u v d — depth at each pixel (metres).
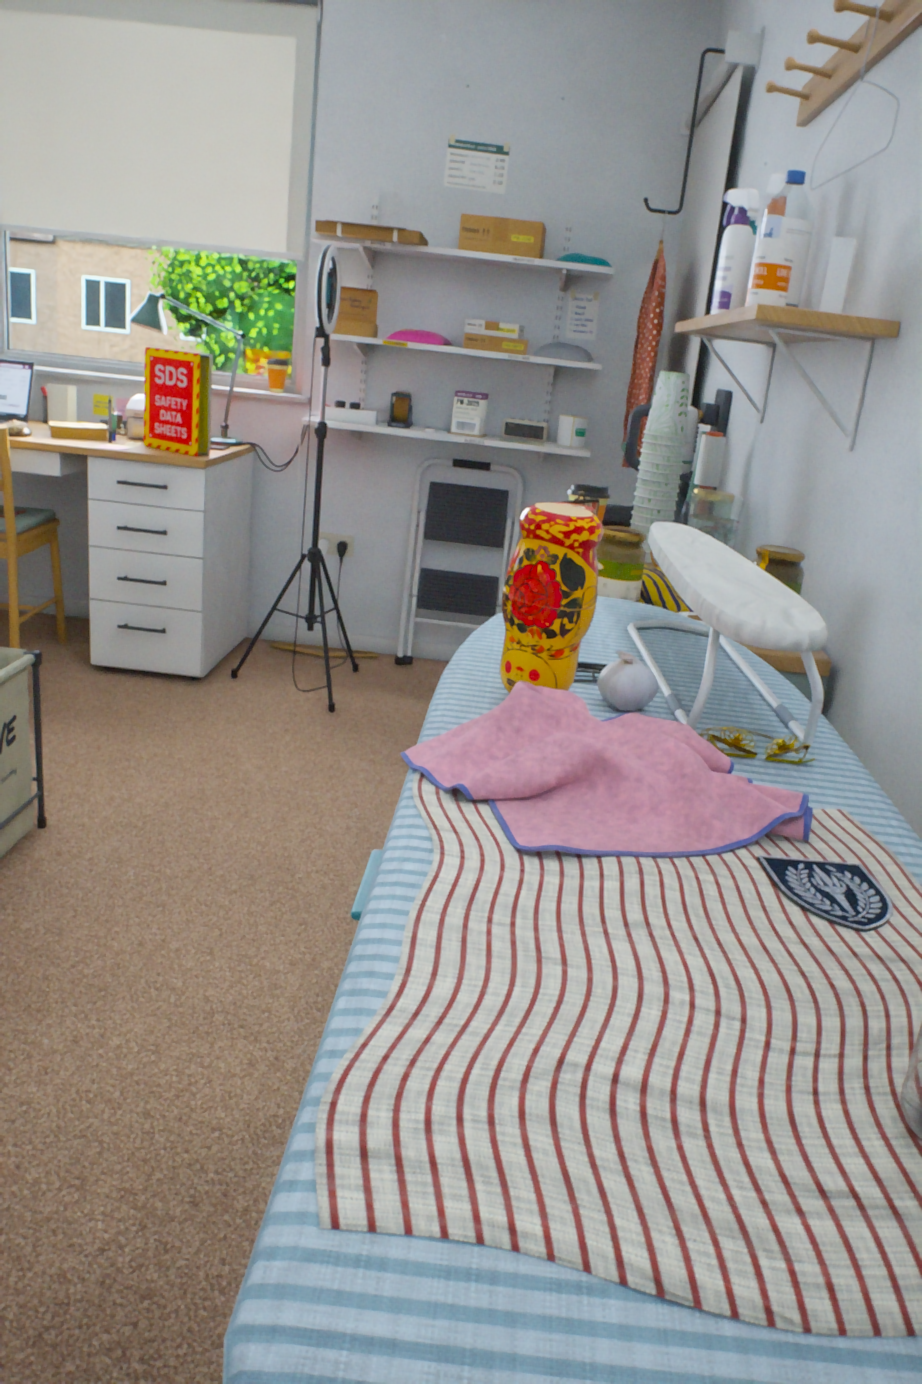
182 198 3.526
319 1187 0.350
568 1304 0.319
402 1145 0.374
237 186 3.507
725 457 2.353
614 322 3.573
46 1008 1.770
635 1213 0.355
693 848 0.632
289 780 2.782
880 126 1.443
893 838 0.686
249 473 3.696
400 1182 0.357
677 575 0.933
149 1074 1.646
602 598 1.282
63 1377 1.156
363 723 3.250
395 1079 0.407
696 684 0.975
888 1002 0.497
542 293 3.553
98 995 1.821
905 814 1.091
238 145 3.467
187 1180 1.450
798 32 2.057
